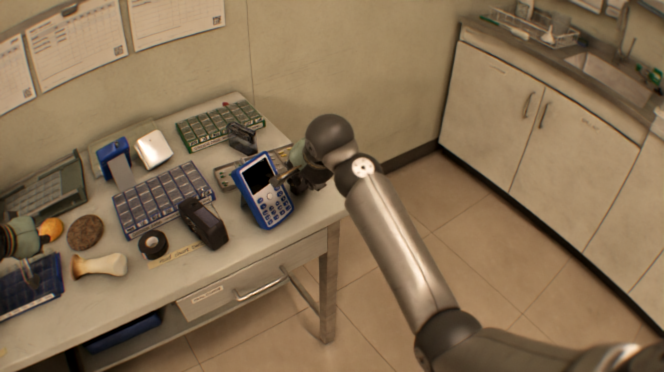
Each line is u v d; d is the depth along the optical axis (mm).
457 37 1807
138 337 1145
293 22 1236
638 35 1349
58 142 933
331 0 1267
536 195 1716
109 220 803
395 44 1586
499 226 1846
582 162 1421
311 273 1624
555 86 1419
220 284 752
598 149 1326
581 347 1297
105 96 970
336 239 975
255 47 1210
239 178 748
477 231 1820
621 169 1250
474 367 353
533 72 1488
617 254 1375
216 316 1252
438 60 1824
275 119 1447
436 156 2259
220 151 1008
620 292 1458
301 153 691
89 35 822
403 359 1329
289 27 1240
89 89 921
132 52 951
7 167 830
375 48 1534
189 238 781
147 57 993
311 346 1367
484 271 1638
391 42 1565
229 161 977
